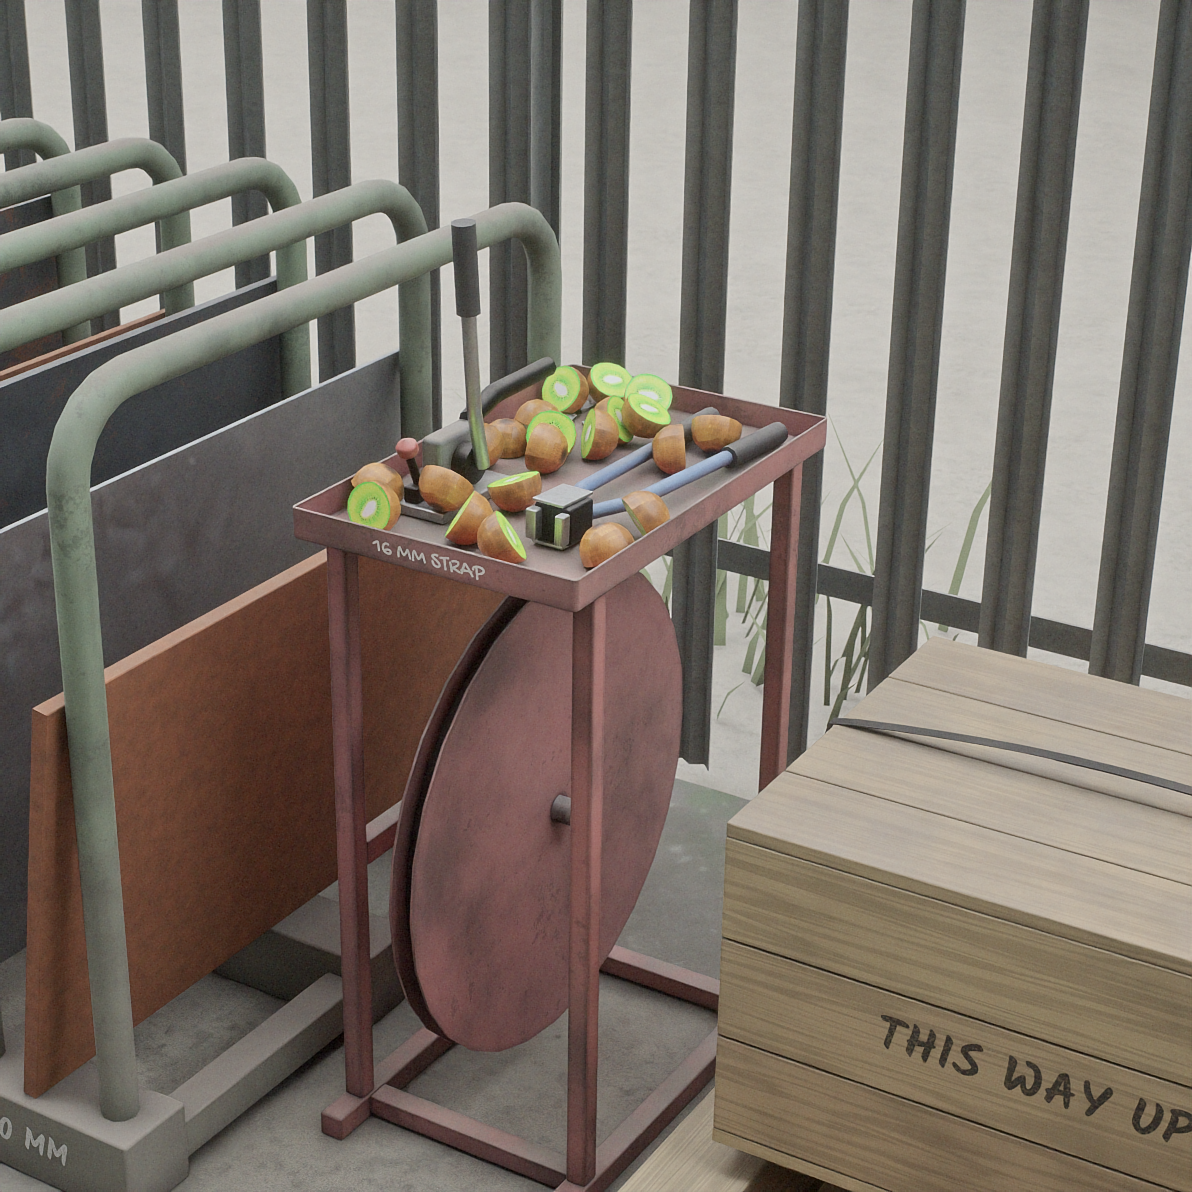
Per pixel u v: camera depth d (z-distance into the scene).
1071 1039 2.168
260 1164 2.674
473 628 3.118
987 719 2.490
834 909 2.255
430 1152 2.699
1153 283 2.812
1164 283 2.802
